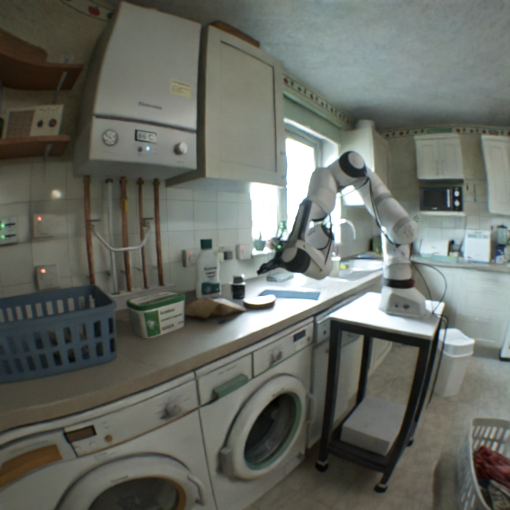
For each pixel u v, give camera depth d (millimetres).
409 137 2713
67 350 582
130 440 555
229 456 772
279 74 1239
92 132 686
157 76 802
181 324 851
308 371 1138
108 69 666
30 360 541
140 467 527
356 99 2183
